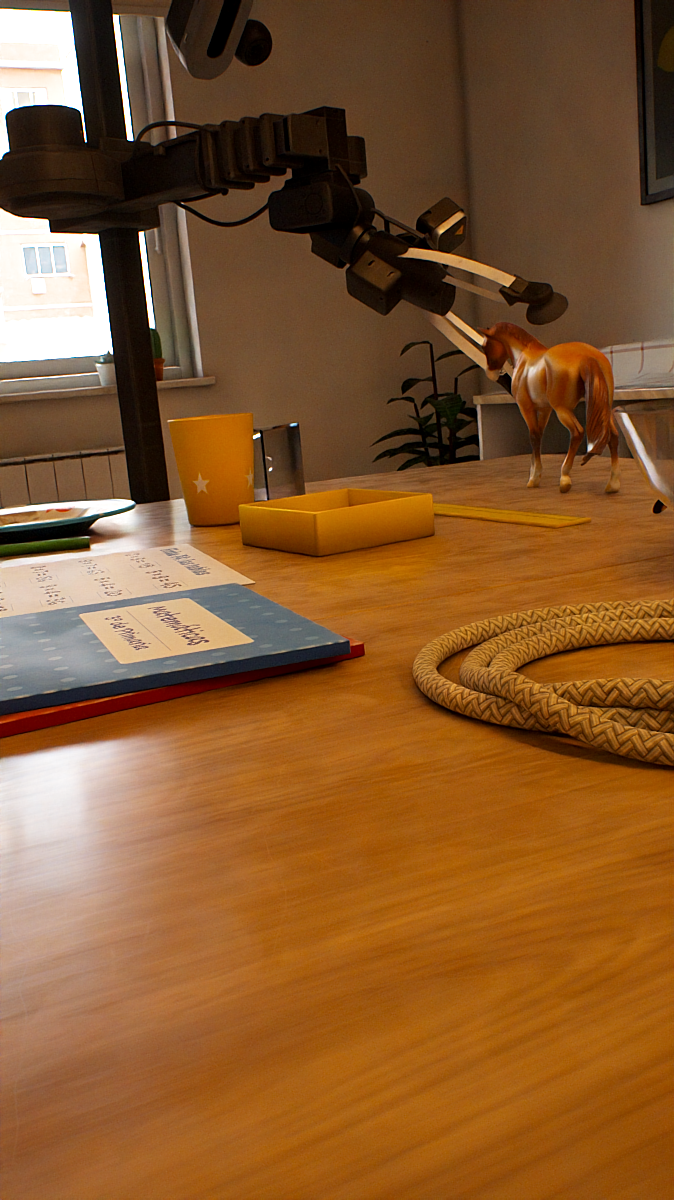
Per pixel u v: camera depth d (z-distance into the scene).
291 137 1.066
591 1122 0.176
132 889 0.272
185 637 0.488
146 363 1.376
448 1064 0.193
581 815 0.292
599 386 0.906
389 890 0.260
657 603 0.477
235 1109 0.186
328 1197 0.165
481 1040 0.199
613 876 0.257
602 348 3.061
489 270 1.058
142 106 3.421
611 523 0.785
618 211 3.125
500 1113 0.180
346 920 0.247
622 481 1.032
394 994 0.216
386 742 0.363
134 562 0.795
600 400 0.903
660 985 0.211
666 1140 0.170
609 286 3.209
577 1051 0.194
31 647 0.496
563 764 0.330
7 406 3.263
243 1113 0.185
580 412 3.302
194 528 0.968
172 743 0.382
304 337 3.611
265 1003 0.217
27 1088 0.197
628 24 2.977
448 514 0.899
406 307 3.746
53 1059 0.205
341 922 0.247
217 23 1.317
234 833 0.301
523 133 3.460
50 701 0.419
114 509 1.024
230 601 0.561
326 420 3.684
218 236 3.450
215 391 3.515
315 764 0.349
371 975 0.224
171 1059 0.202
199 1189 0.169
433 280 1.112
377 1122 0.180
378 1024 0.207
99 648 0.482
